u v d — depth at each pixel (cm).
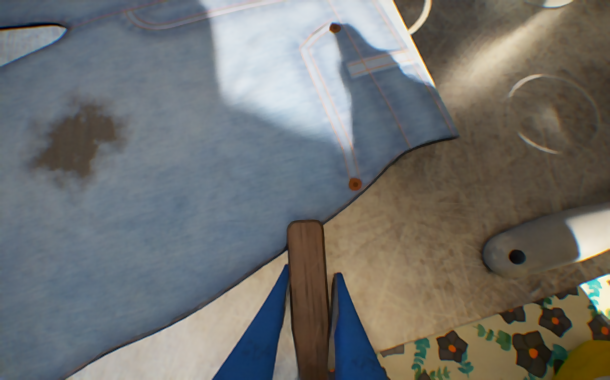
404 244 21.2
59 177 22.7
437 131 23.0
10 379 19.1
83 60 25.5
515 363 18.8
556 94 24.2
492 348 19.1
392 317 19.8
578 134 23.2
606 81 24.4
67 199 22.2
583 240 18.3
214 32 25.8
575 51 25.3
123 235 21.1
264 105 23.7
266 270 20.9
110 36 26.0
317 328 17.4
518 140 23.2
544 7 26.7
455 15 26.7
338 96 24.0
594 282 20.0
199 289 20.4
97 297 20.2
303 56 25.0
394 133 23.0
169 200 21.6
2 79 25.6
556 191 21.9
